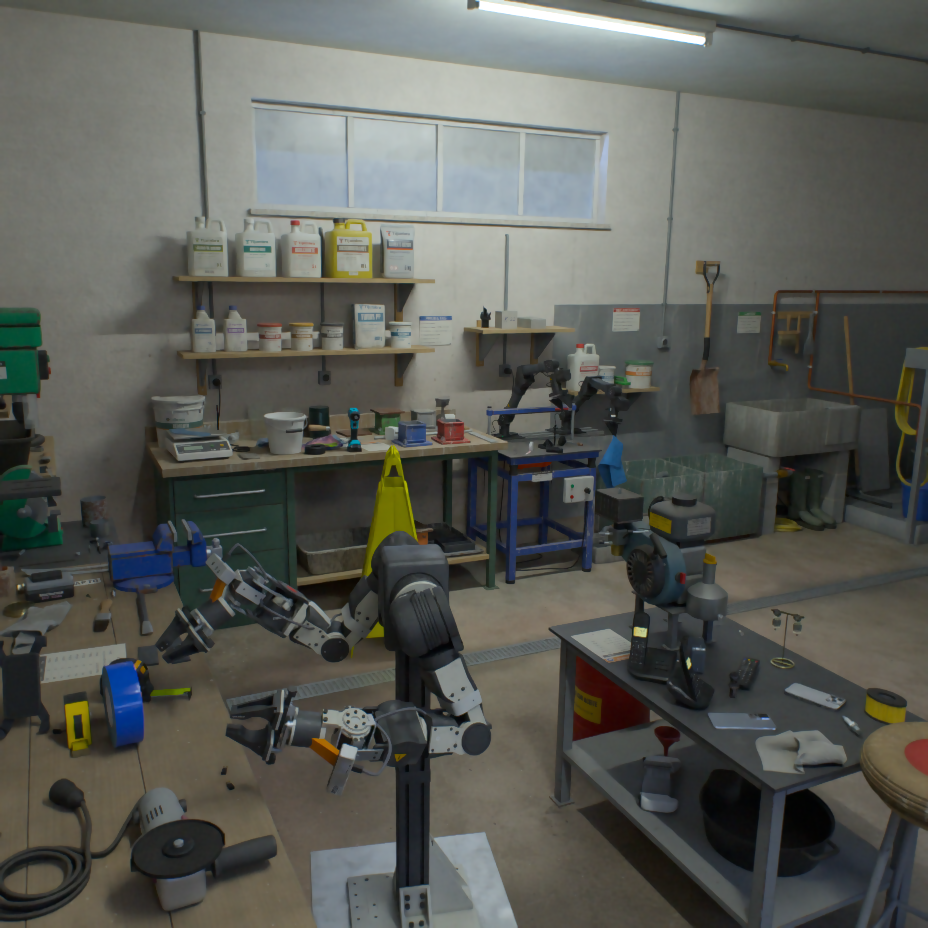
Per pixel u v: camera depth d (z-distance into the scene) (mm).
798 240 6223
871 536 6011
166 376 4554
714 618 2582
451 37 4325
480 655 4048
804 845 2425
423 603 1449
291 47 4487
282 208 4720
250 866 1269
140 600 2224
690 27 3904
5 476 3088
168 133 4322
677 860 2367
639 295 5731
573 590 4903
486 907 1793
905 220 6641
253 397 4773
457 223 5078
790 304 6308
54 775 1487
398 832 1724
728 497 5725
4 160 4048
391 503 3893
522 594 4830
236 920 1164
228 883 1234
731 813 2564
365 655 4038
